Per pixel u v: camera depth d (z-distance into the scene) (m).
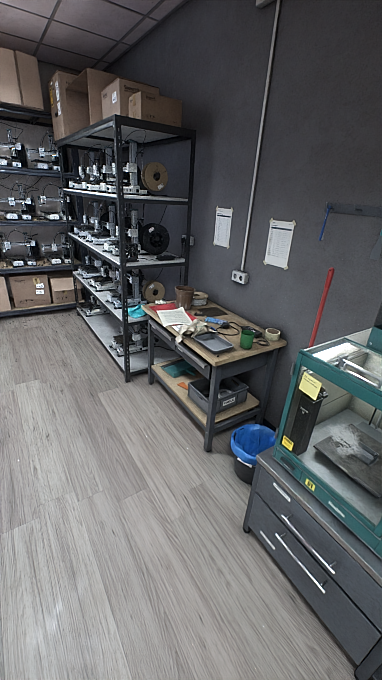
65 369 2.834
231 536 1.542
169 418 2.314
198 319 2.008
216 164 2.208
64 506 1.630
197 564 1.416
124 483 1.780
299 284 1.796
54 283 3.853
